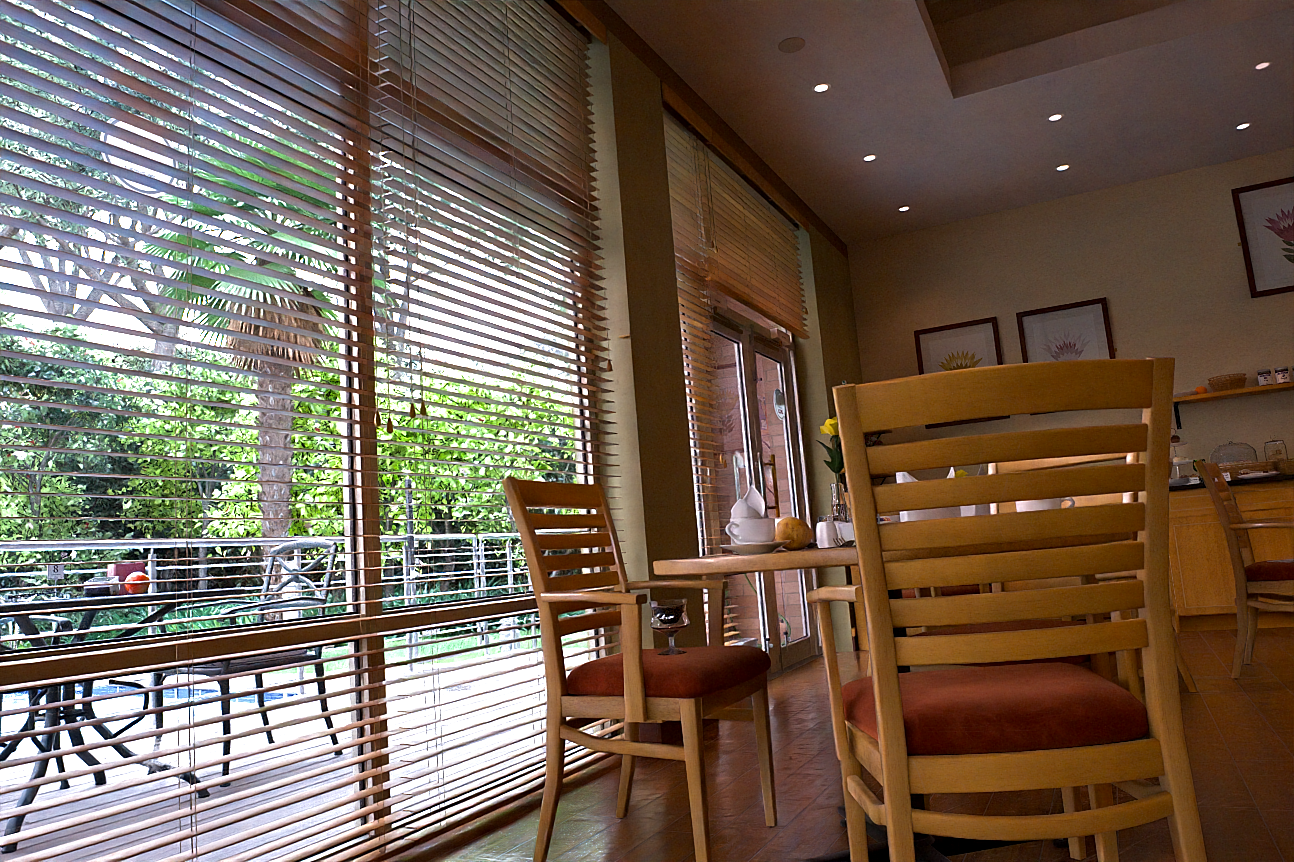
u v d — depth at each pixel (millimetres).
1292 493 5192
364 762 2378
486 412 2856
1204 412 6019
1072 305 6450
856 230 6976
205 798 3078
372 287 2474
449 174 2882
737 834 2289
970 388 1236
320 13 2468
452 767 3328
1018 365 1226
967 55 5233
